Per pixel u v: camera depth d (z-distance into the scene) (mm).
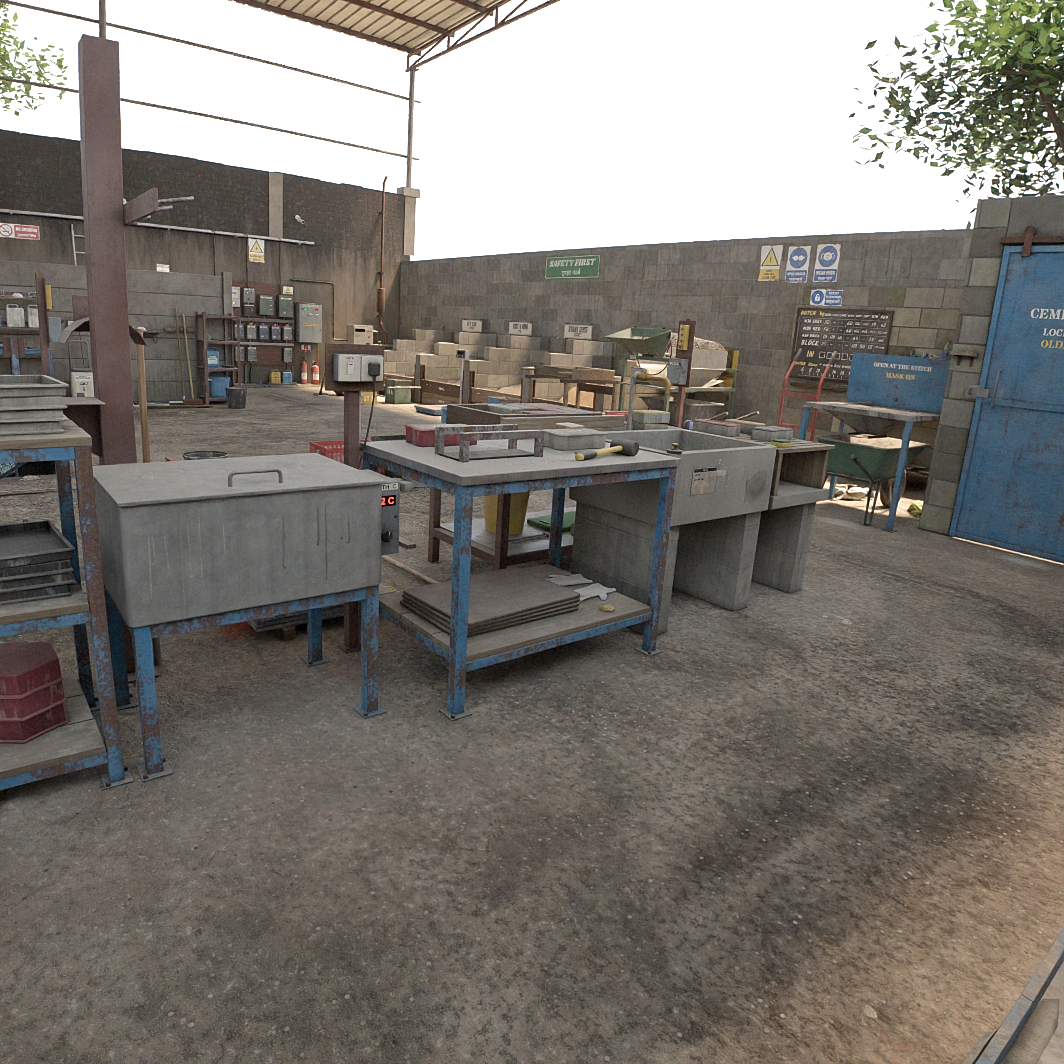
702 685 2699
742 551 3405
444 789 1981
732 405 8635
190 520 1833
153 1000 1274
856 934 1546
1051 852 1836
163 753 2038
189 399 10034
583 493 3259
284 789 1926
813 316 8186
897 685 2790
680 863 1749
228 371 10628
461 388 10976
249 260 13457
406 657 2769
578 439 2778
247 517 1926
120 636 2209
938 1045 1278
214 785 1917
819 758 2248
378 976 1375
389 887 1610
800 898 1649
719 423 3722
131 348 9758
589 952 1468
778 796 2041
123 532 1742
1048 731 2482
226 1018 1255
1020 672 2971
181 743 2095
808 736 2377
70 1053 1154
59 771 1787
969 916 1606
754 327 9012
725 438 3510
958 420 5179
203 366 10259
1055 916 1608
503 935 1498
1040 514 4805
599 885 1661
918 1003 1371
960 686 2810
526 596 2755
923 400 5676
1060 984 482
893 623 3457
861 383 6057
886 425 5408
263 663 2633
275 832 1757
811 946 1509
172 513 1801
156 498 1772
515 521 3784
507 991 1363
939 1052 1264
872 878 1724
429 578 3527
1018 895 1676
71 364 9143
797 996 1382
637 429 3914
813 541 4898
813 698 2646
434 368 12182
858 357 6049
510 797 1967
